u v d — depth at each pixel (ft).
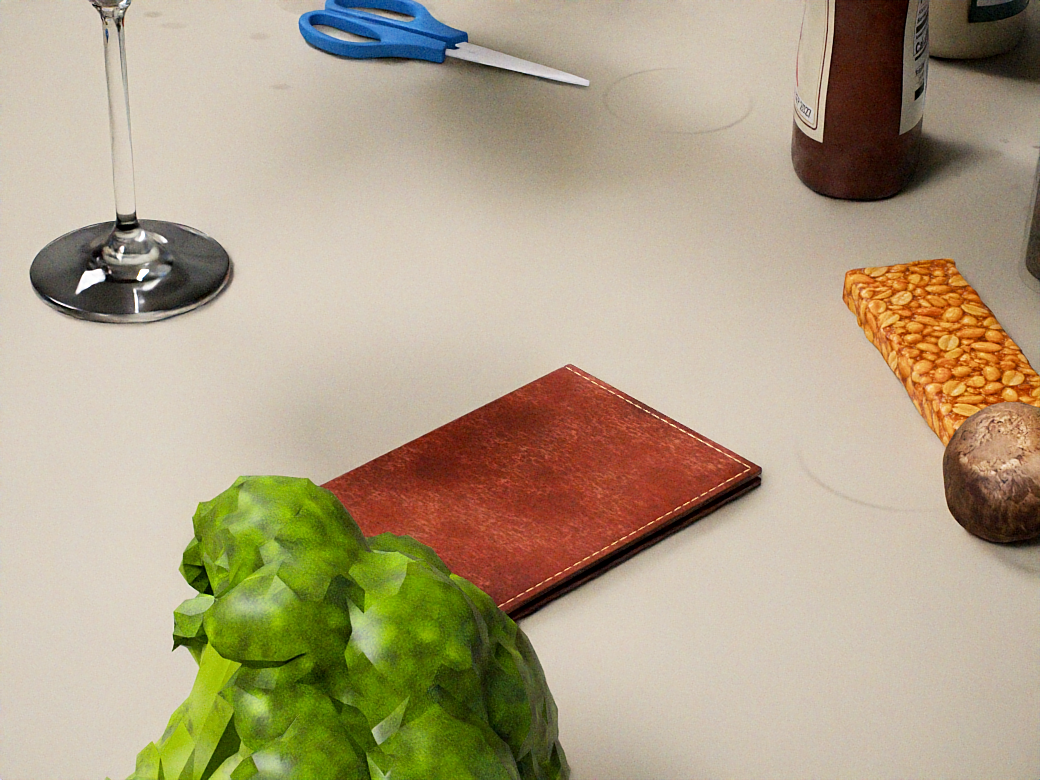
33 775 2.760
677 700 2.868
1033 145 3.914
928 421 3.286
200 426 3.291
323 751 2.206
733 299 3.550
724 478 3.166
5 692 2.869
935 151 3.896
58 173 3.817
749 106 4.008
